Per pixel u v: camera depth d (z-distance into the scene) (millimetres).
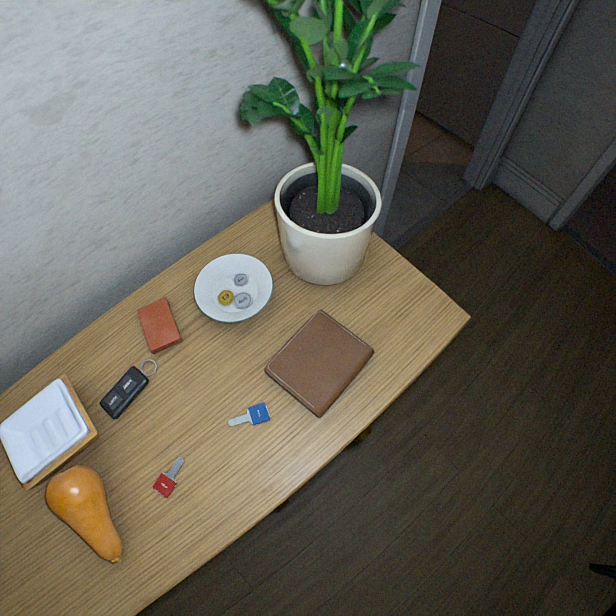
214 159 495
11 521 362
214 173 514
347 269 475
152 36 309
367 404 435
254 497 387
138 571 344
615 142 1119
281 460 407
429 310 492
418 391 1254
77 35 263
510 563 956
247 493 389
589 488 1044
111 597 328
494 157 1517
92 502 340
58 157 333
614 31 928
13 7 219
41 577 334
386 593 944
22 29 232
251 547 1027
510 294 1428
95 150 360
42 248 393
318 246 419
